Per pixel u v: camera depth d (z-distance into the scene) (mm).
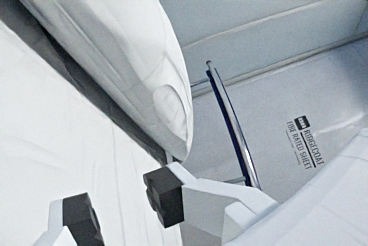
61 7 177
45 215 154
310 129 1086
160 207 64
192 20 958
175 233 443
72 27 199
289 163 1074
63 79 248
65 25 196
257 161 1176
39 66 210
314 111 1114
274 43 1136
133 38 238
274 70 1363
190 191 61
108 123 327
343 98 1036
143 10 246
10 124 154
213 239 1087
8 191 131
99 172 257
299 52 1222
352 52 1096
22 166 152
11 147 148
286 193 1012
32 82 194
